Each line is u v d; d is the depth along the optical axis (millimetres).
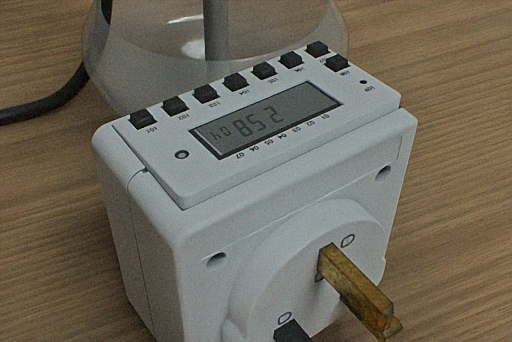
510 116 272
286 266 147
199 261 141
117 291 206
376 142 154
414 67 294
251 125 154
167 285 151
